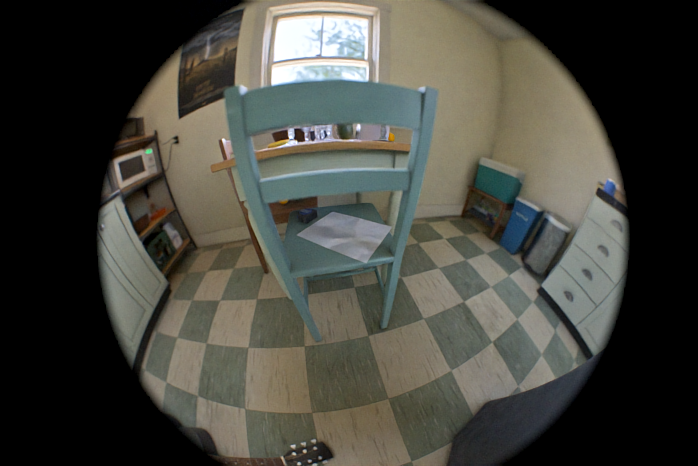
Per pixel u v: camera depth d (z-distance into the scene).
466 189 1.571
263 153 0.324
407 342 0.603
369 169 0.262
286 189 0.242
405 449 0.208
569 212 0.597
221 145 0.440
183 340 0.390
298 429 0.263
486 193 1.303
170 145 0.501
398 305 0.777
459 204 1.678
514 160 1.092
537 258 0.829
